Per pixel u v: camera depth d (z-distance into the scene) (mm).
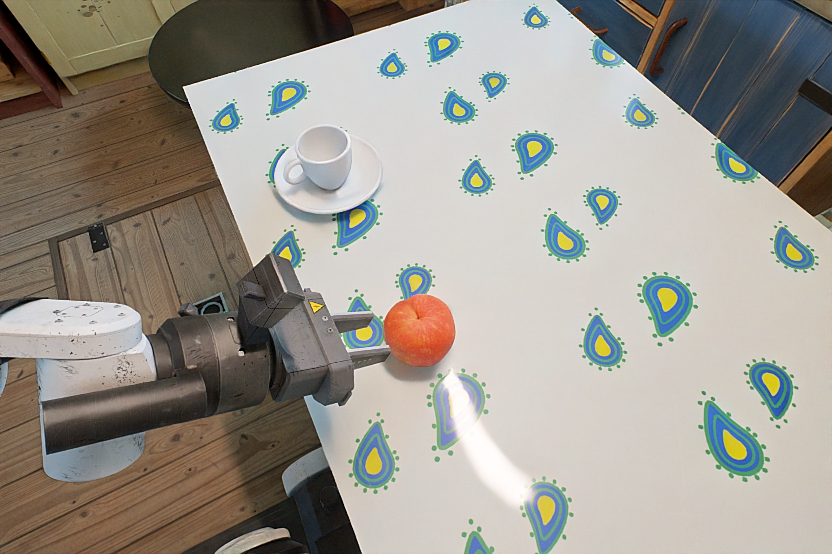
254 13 1834
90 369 354
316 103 847
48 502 1260
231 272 1604
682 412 561
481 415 563
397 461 539
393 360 600
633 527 503
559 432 552
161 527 1223
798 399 567
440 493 521
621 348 602
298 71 893
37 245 1675
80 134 1950
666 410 563
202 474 1283
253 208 729
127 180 1822
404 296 646
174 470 1290
